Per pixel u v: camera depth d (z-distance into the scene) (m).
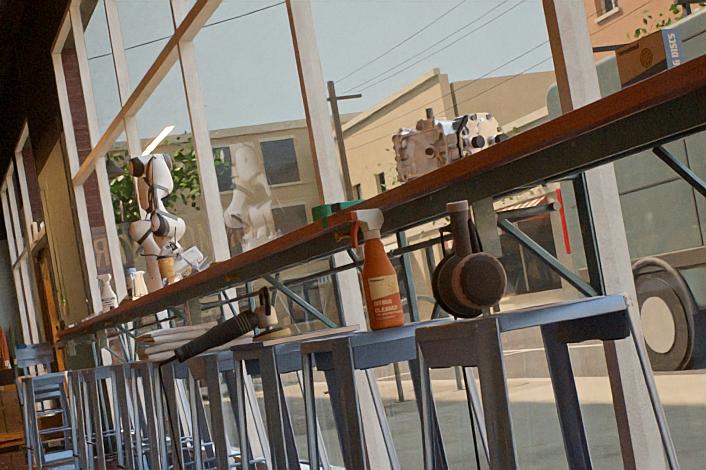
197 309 5.225
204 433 5.882
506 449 1.978
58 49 10.087
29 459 9.154
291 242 3.517
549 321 2.017
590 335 2.206
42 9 10.259
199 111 5.949
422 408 2.254
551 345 2.356
